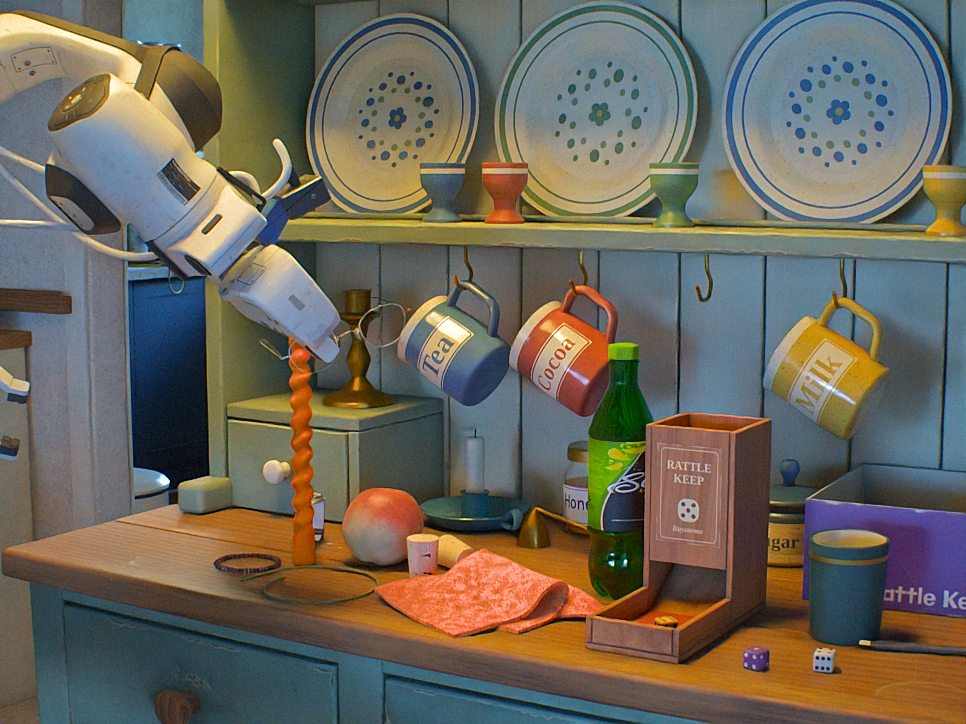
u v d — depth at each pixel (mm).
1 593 3525
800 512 1482
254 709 1408
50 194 1314
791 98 1529
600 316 1683
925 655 1201
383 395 1753
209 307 1746
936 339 1488
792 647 1233
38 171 1428
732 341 1604
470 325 1573
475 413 1780
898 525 1322
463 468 1796
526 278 1727
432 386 1808
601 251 1675
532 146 1672
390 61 1789
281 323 1259
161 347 5908
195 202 1263
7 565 1544
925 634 1257
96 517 3514
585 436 1707
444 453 1808
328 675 1356
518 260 1731
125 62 1367
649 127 1610
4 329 3601
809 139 1517
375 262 1834
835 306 1369
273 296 1252
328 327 1271
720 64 1580
